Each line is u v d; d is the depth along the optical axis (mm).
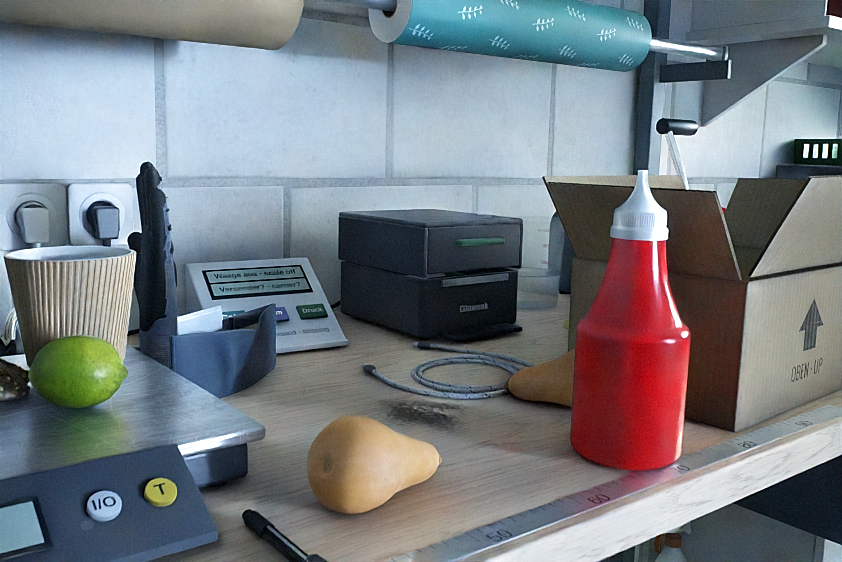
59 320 655
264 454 672
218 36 920
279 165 1212
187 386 693
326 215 1275
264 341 892
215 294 1021
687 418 785
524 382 820
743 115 1946
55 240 1026
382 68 1300
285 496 591
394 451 550
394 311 1116
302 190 1243
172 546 492
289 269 1100
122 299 687
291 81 1205
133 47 1060
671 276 784
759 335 753
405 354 1014
